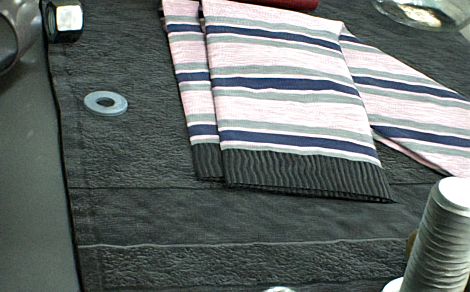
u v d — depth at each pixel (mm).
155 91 445
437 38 554
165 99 441
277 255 362
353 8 567
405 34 549
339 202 398
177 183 388
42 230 355
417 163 435
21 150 395
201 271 347
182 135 418
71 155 391
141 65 463
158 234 359
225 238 365
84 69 451
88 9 503
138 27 496
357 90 472
